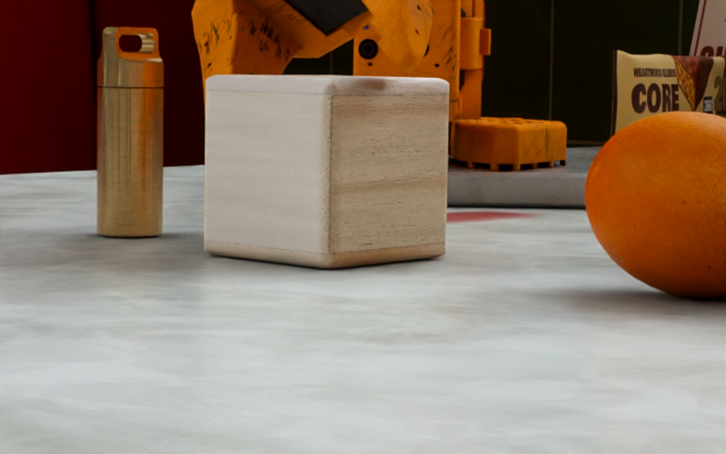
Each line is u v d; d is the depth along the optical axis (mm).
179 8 1503
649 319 402
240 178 499
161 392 306
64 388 308
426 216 507
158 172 560
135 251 522
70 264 487
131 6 1463
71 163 1412
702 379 327
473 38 715
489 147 709
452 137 750
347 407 296
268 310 406
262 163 493
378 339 367
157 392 306
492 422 286
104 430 275
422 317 399
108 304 411
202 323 385
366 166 487
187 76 1508
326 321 391
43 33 1395
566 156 818
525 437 275
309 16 563
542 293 444
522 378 325
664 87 990
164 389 309
